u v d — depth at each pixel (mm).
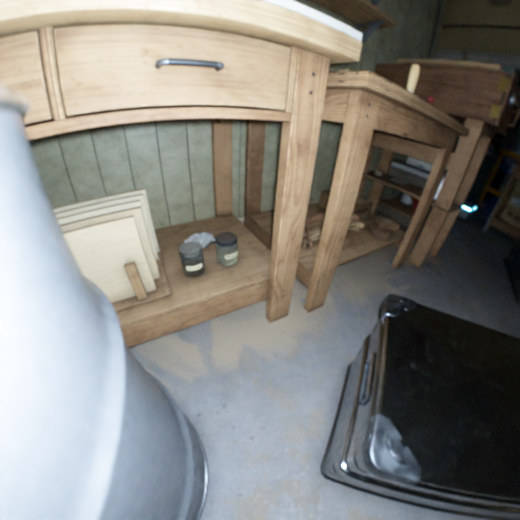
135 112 280
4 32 112
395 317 468
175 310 610
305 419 574
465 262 1405
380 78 391
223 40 274
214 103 335
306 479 442
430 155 1000
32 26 128
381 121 525
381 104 489
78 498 81
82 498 83
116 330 204
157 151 851
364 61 1057
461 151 854
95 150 705
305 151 494
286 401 616
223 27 254
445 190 989
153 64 250
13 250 79
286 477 445
